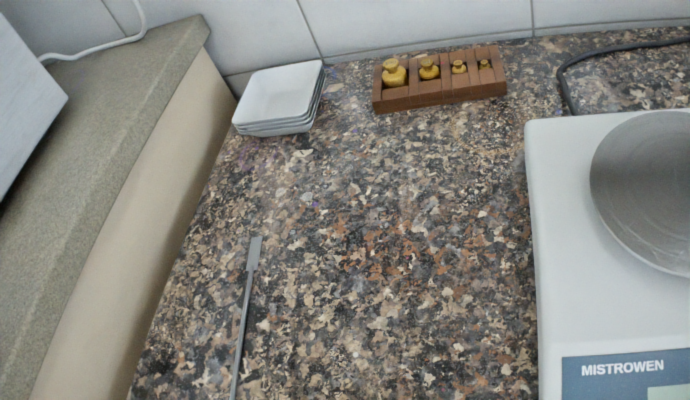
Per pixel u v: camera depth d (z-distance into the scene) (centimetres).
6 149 38.9
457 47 49.3
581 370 21.2
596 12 44.3
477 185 37.1
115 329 38.2
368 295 33.9
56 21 55.7
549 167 29.3
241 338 34.2
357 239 37.4
